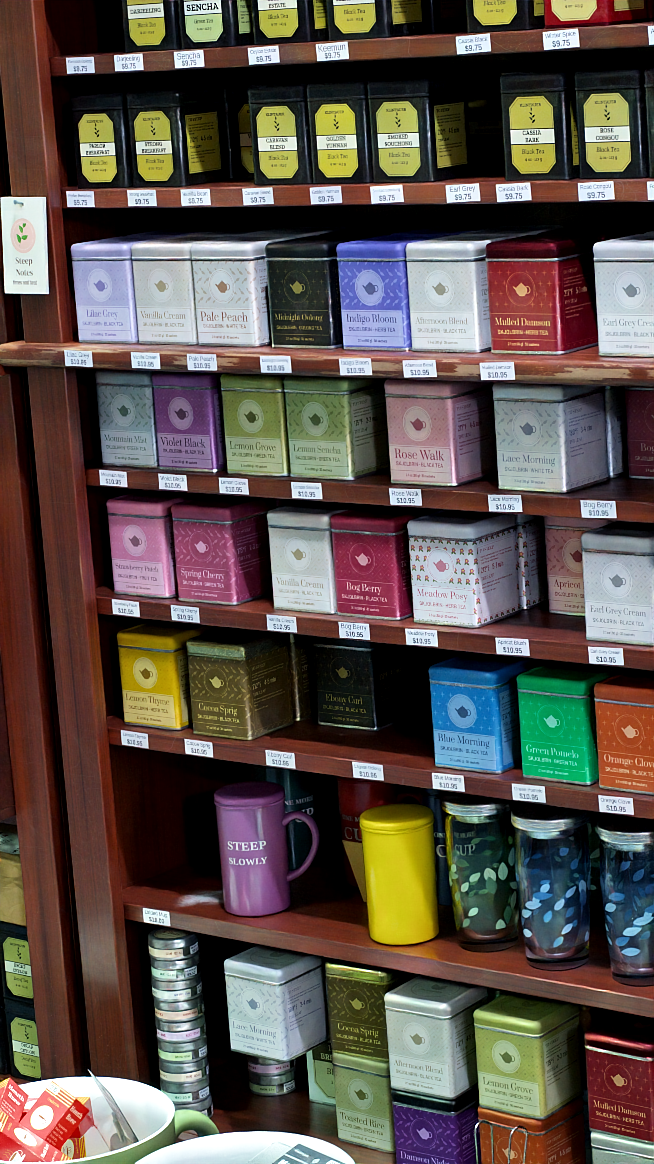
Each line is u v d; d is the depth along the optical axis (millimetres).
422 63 3044
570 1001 2830
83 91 3093
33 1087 3048
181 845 3307
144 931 3266
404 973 3081
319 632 2932
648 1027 2835
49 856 3237
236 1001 3112
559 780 2802
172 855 3295
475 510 2781
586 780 2785
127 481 3052
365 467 2902
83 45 3088
